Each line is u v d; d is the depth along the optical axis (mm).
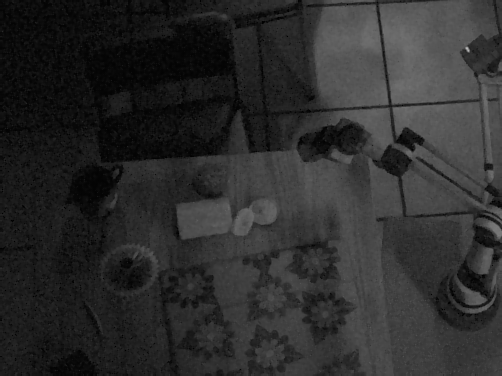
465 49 3097
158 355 3099
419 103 4359
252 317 3163
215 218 3189
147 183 3293
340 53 4410
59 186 3263
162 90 4268
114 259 3186
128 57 3443
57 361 3067
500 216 2945
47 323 3105
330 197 3334
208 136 3700
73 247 3196
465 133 4328
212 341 3125
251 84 4317
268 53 4377
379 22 4484
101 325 3117
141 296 3159
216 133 3707
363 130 2926
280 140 4237
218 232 3215
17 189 4057
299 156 3376
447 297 3323
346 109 4316
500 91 3229
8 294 3906
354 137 2923
